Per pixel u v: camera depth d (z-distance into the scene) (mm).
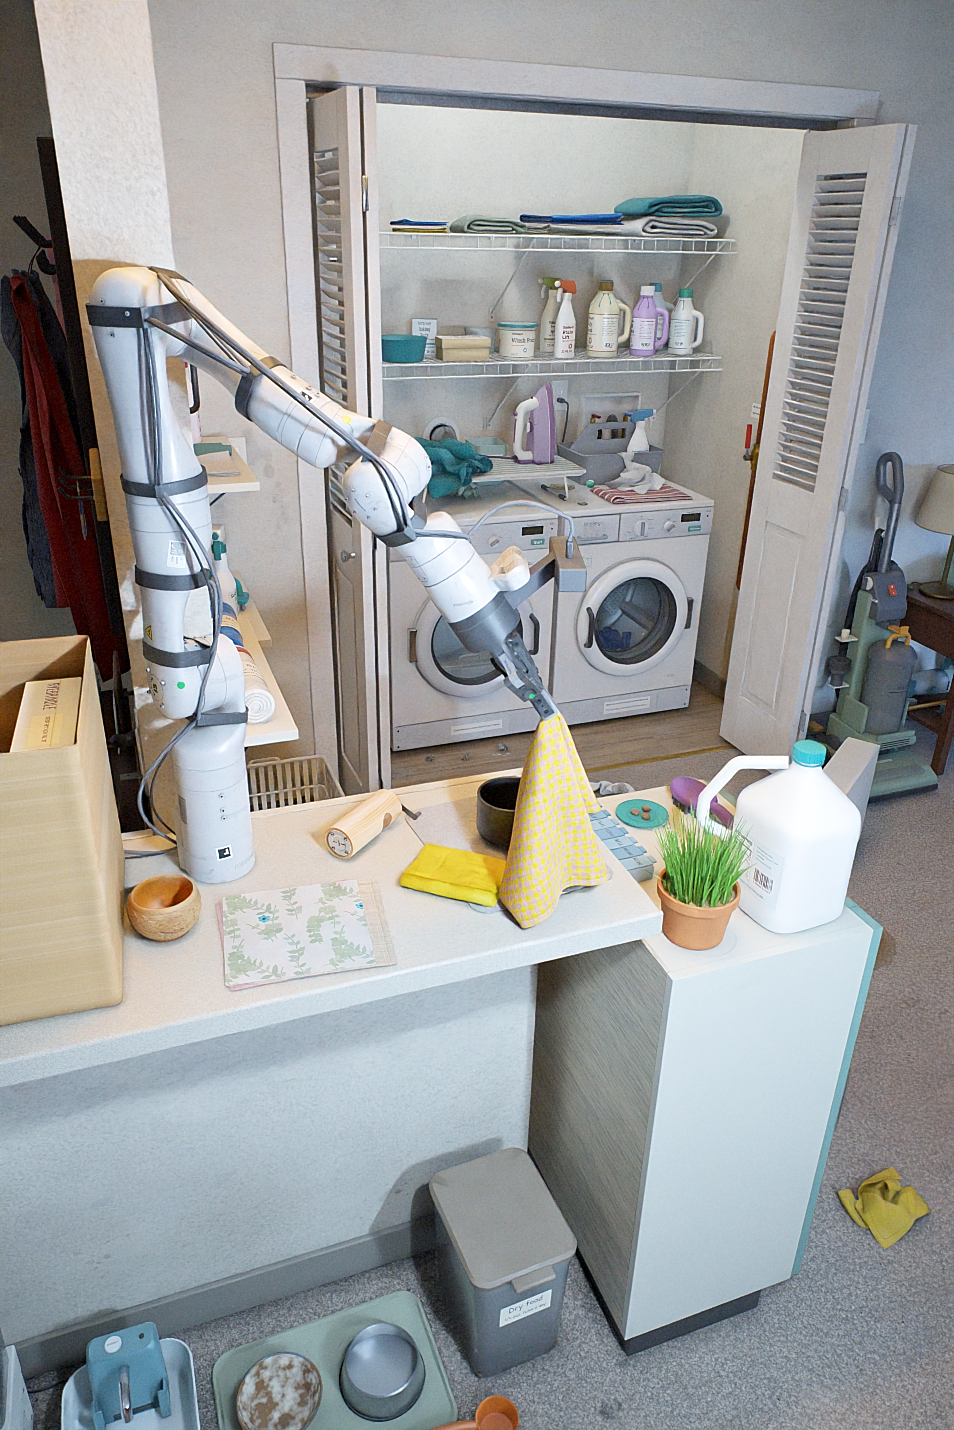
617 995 1505
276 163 2410
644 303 3651
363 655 2714
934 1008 2474
